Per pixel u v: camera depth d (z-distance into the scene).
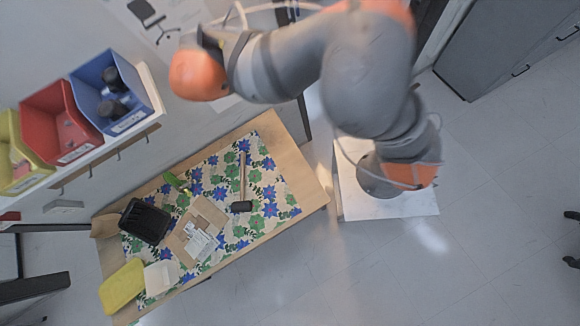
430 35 1.475
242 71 0.398
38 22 0.489
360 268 1.603
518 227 1.516
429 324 1.443
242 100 1.055
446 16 1.373
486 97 1.811
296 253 1.704
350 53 0.292
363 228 1.677
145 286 0.939
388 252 1.603
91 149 0.594
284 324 1.579
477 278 1.472
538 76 1.790
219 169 1.138
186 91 0.478
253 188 1.078
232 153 1.153
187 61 0.469
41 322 1.882
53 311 1.892
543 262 1.439
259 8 0.485
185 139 1.082
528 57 1.333
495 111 1.766
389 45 0.284
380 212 0.963
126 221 1.090
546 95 1.737
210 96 0.507
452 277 1.496
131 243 1.100
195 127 1.045
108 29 0.563
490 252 1.502
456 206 1.616
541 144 1.642
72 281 1.943
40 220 1.036
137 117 0.585
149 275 0.974
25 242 2.141
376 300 1.530
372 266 1.594
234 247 1.010
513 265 1.460
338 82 0.300
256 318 1.620
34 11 0.472
